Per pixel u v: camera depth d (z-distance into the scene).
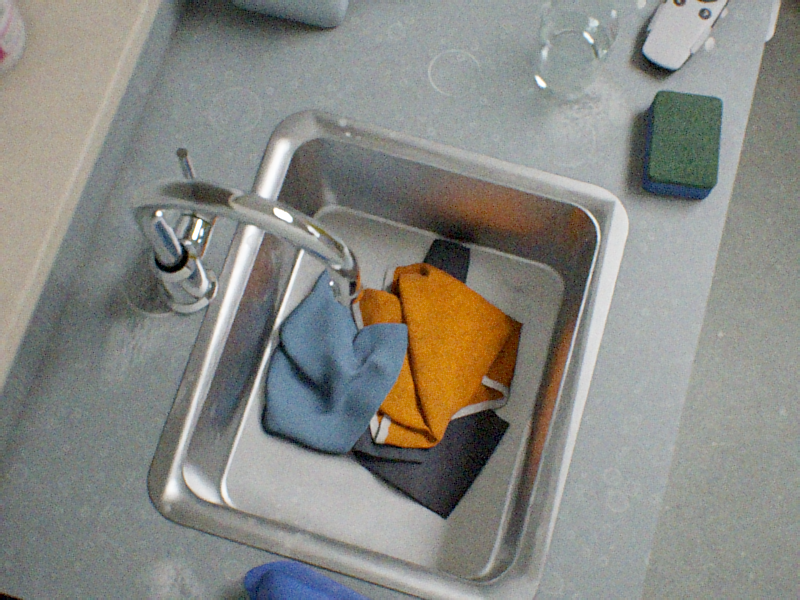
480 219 1.127
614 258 1.020
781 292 1.959
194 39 1.090
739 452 1.873
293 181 1.083
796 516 1.841
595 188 1.041
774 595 1.803
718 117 1.031
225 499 1.105
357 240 1.190
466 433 1.124
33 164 0.570
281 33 1.092
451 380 1.126
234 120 1.064
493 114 1.067
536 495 0.955
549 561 0.940
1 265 0.553
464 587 0.931
